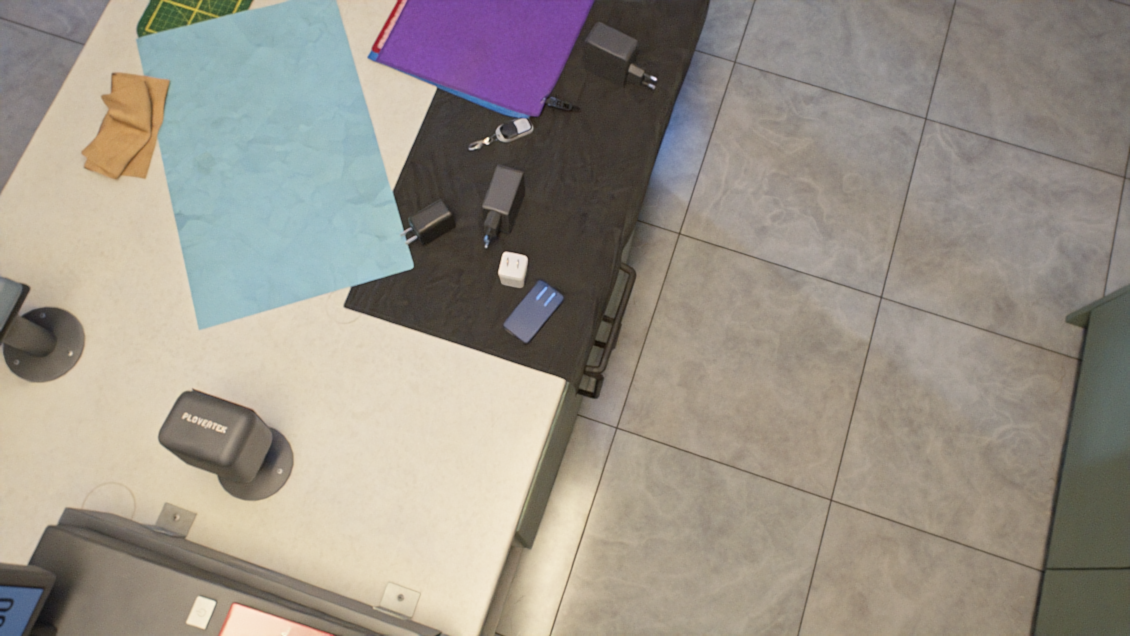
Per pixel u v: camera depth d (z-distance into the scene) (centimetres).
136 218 111.4
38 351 103.8
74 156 113.6
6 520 100.8
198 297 108.5
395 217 111.7
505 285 109.4
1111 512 164.3
